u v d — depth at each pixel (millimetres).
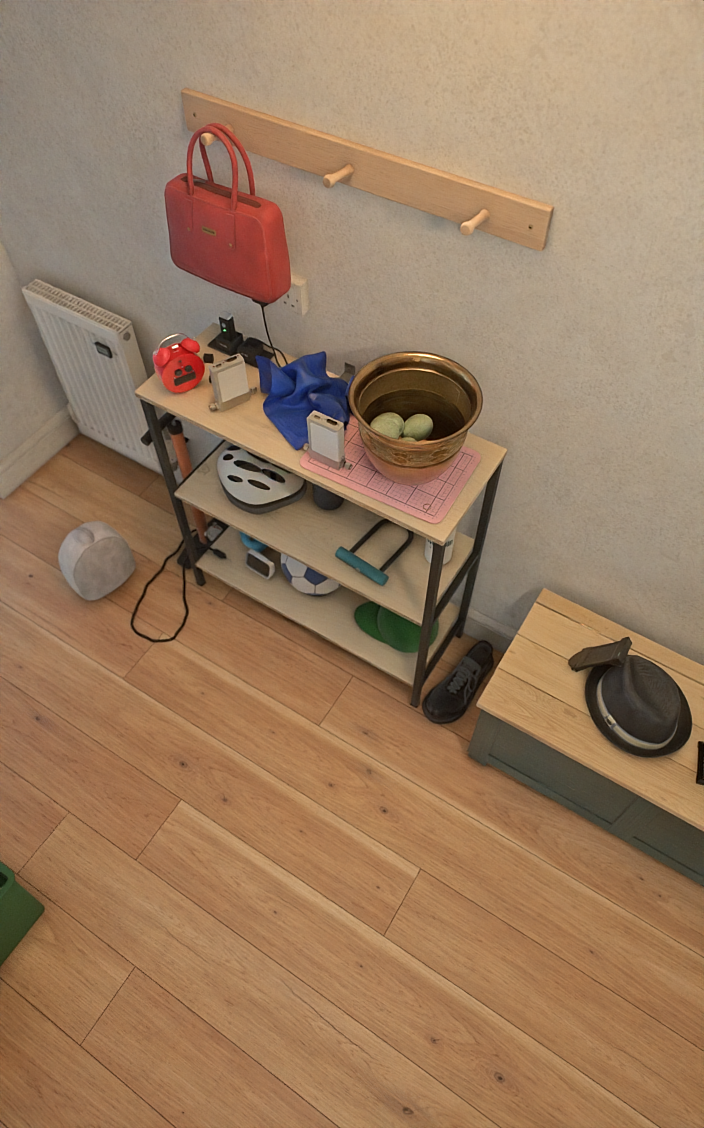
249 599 2581
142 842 2130
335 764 2258
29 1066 1839
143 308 2207
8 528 2749
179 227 1690
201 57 1493
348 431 1805
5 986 1933
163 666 2438
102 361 2353
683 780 1770
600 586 1990
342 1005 1908
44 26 1655
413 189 1426
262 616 2543
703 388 1416
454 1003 1911
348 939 1993
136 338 2341
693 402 1449
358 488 1706
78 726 2323
